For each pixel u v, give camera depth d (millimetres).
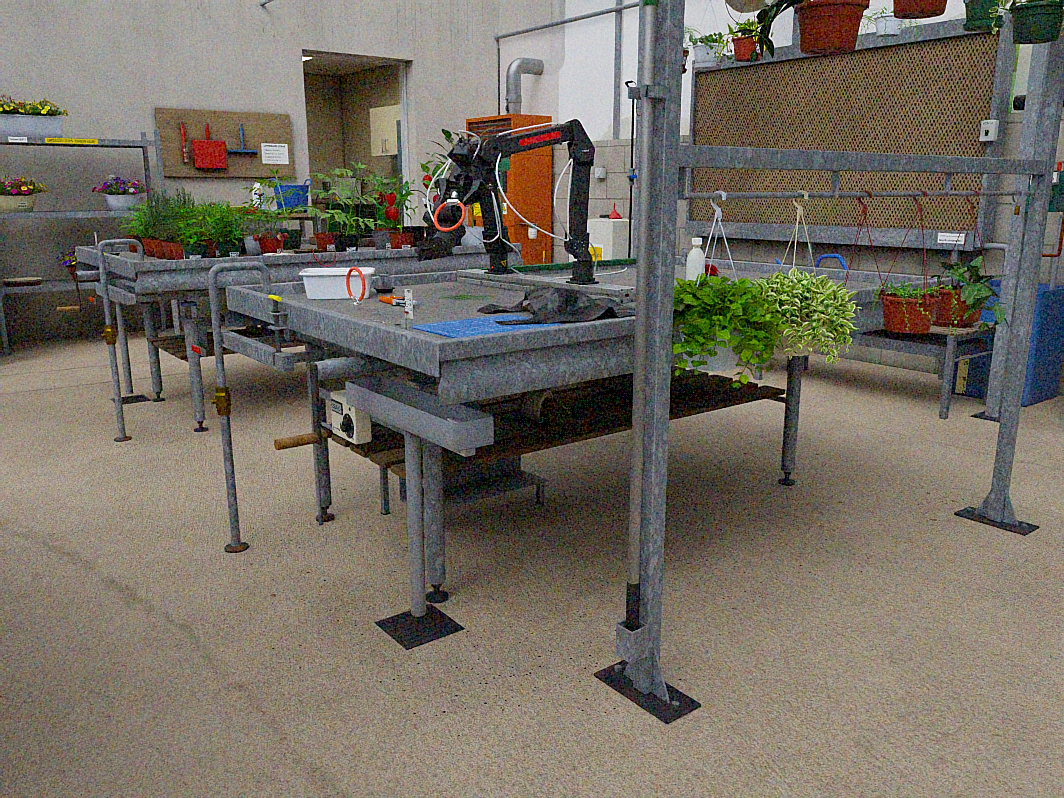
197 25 6219
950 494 2949
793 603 2176
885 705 1746
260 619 2098
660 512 1687
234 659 1920
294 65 6696
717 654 1938
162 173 5804
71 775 1540
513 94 7205
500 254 2767
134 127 6095
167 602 2185
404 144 7579
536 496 2851
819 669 1877
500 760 1579
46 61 5701
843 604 2170
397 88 10287
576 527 2666
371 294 2591
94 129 5946
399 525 2684
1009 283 3777
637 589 1699
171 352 3795
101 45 5876
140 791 1499
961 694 1783
